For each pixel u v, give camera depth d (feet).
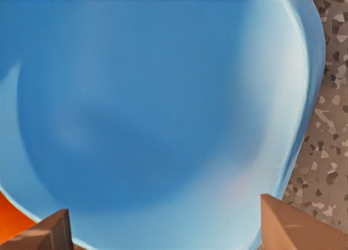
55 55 0.825
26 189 0.781
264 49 0.767
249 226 0.759
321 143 0.786
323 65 0.679
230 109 0.798
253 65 0.776
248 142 0.795
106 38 0.831
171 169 0.832
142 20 0.814
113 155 0.847
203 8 0.783
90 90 0.852
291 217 0.460
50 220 0.479
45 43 0.810
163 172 0.833
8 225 0.810
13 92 0.797
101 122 0.856
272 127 0.775
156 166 0.836
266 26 0.759
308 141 0.791
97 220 0.777
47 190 0.794
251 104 0.786
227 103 0.798
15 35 0.768
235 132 0.801
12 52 0.775
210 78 0.799
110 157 0.847
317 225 0.445
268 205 0.484
